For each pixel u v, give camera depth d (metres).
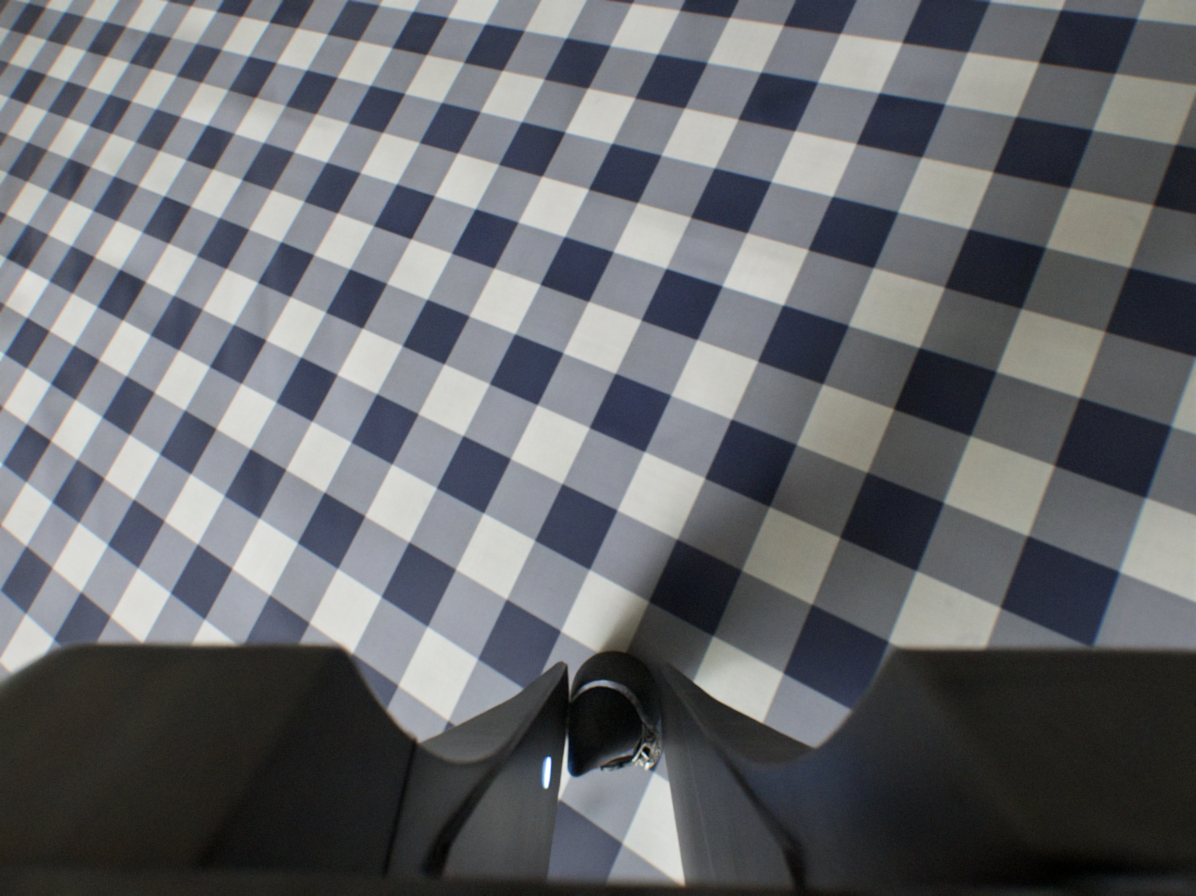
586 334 0.168
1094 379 0.131
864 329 0.148
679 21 0.187
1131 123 0.143
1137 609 0.119
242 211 0.219
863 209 0.155
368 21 0.226
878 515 0.136
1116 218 0.138
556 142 0.188
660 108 0.180
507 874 0.068
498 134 0.195
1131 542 0.122
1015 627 0.124
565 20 0.200
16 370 0.231
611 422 0.159
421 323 0.184
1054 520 0.127
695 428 0.153
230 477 0.189
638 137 0.180
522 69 0.199
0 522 0.212
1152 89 0.143
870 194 0.156
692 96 0.178
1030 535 0.127
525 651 0.150
